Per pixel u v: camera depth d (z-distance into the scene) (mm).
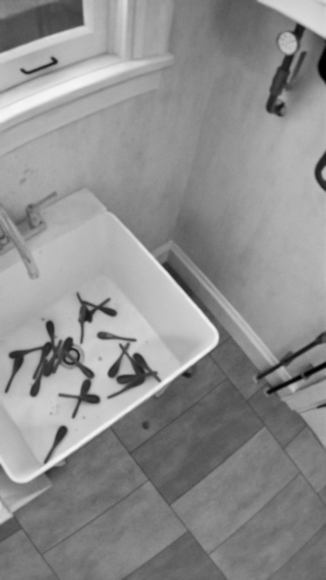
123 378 1138
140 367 1141
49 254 985
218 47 802
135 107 856
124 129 908
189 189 1384
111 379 1142
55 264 1042
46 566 1417
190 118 1025
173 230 1682
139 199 1269
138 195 1242
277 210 1054
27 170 832
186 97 926
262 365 1671
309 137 787
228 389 1691
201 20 689
